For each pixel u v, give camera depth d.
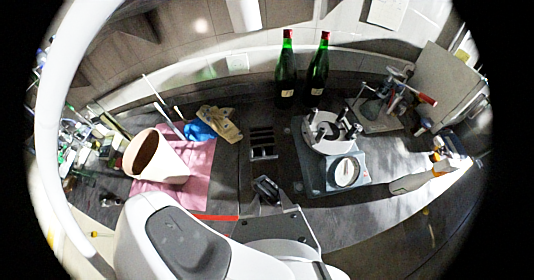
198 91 0.593
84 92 0.422
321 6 0.308
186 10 0.303
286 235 0.082
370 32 0.359
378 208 0.273
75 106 0.469
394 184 0.275
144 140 0.295
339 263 0.696
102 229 0.846
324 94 0.587
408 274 0.392
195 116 0.573
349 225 0.267
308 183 0.315
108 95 0.457
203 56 0.451
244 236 0.090
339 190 0.284
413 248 0.529
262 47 0.436
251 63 0.468
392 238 0.682
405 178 0.237
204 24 0.358
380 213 0.262
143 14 0.250
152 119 0.607
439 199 0.678
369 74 0.542
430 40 0.274
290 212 0.117
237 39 0.424
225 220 0.316
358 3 0.274
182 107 0.629
